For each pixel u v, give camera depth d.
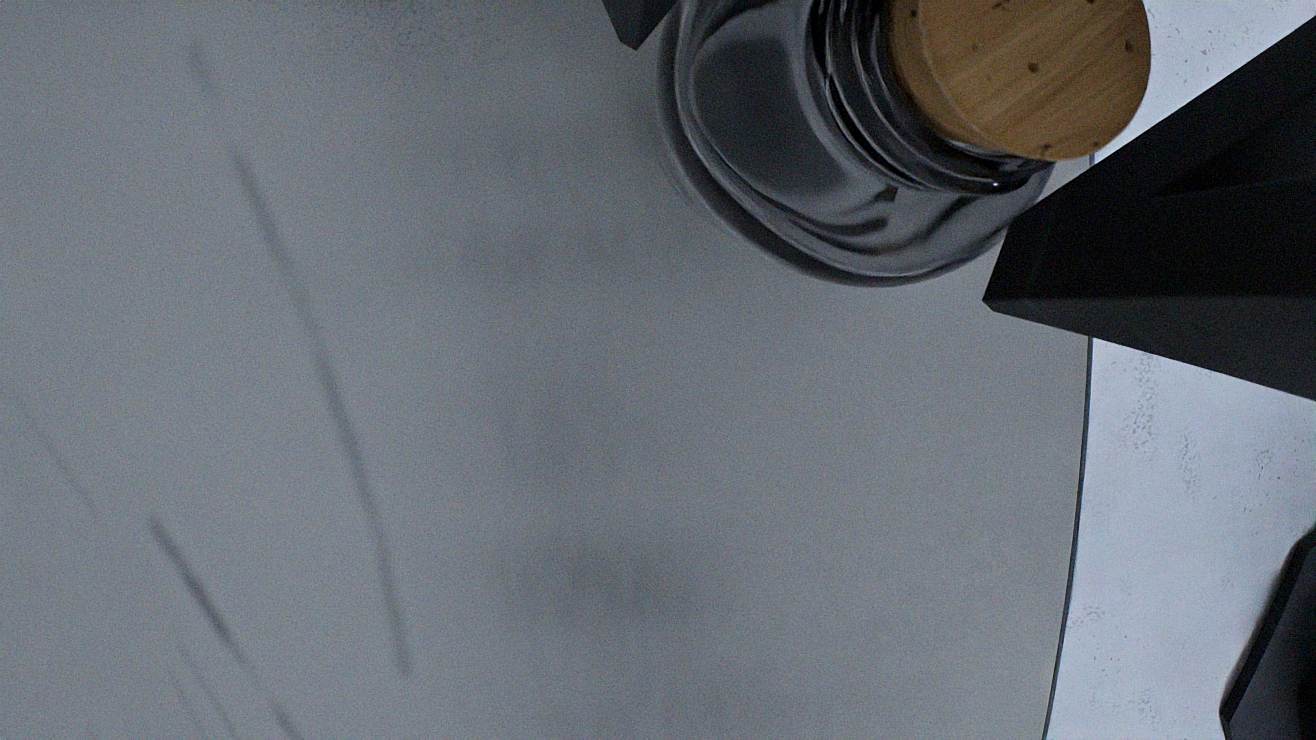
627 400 0.155
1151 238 0.057
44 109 0.139
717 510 0.160
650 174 0.146
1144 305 0.055
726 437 0.157
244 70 0.140
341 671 0.165
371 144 0.144
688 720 0.170
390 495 0.157
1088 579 0.313
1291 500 0.310
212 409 0.153
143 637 0.163
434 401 0.154
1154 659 0.323
